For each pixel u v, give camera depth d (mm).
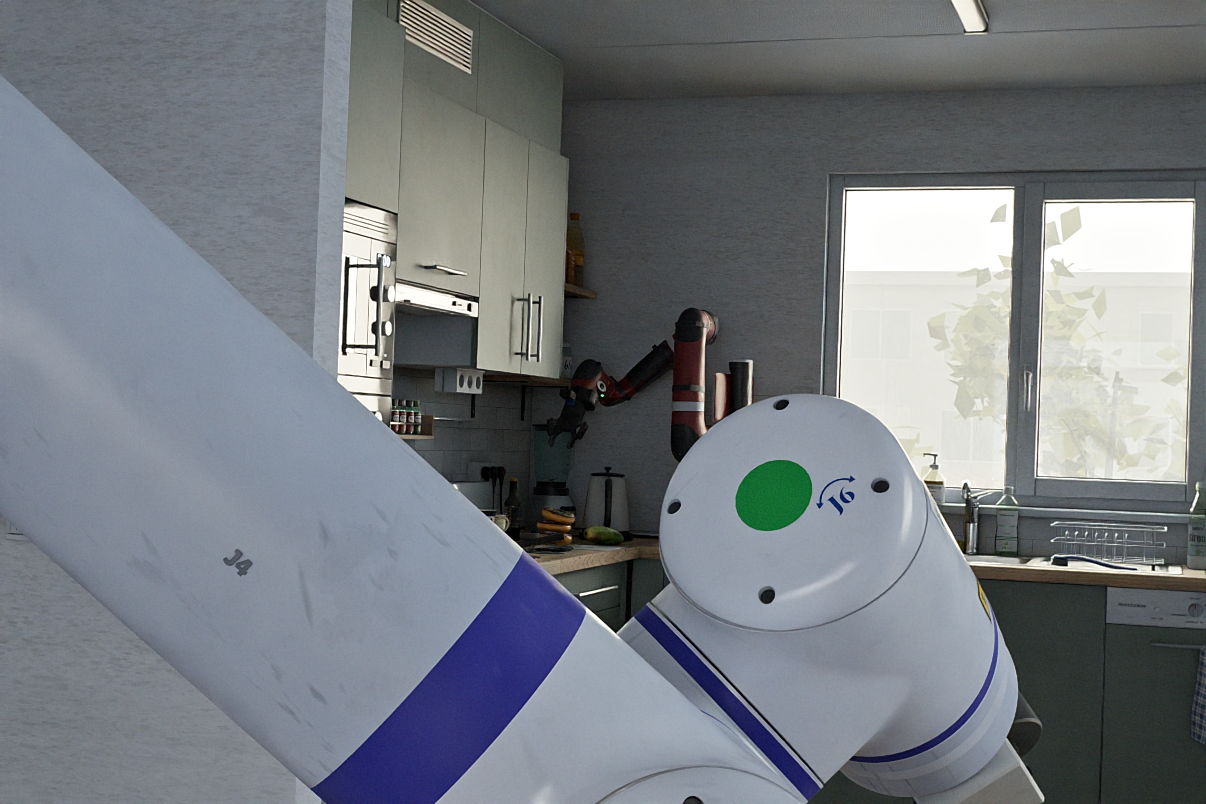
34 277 489
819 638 628
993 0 4684
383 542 502
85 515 495
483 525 532
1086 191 5762
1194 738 5000
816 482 637
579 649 519
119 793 3186
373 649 495
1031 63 5427
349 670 495
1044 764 5165
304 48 3113
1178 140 5655
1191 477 5634
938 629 665
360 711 496
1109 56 5293
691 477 661
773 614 620
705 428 5730
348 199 3630
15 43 3303
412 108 4442
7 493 504
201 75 3176
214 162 3163
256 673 500
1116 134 5715
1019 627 5199
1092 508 5748
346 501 502
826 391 6032
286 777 3082
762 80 5826
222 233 3154
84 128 3250
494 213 4996
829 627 623
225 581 493
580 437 5777
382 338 3778
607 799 499
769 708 649
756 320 6070
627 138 6235
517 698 501
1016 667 5198
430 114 4550
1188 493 5636
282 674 498
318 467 502
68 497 494
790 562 623
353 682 495
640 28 5149
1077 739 5138
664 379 6166
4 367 487
